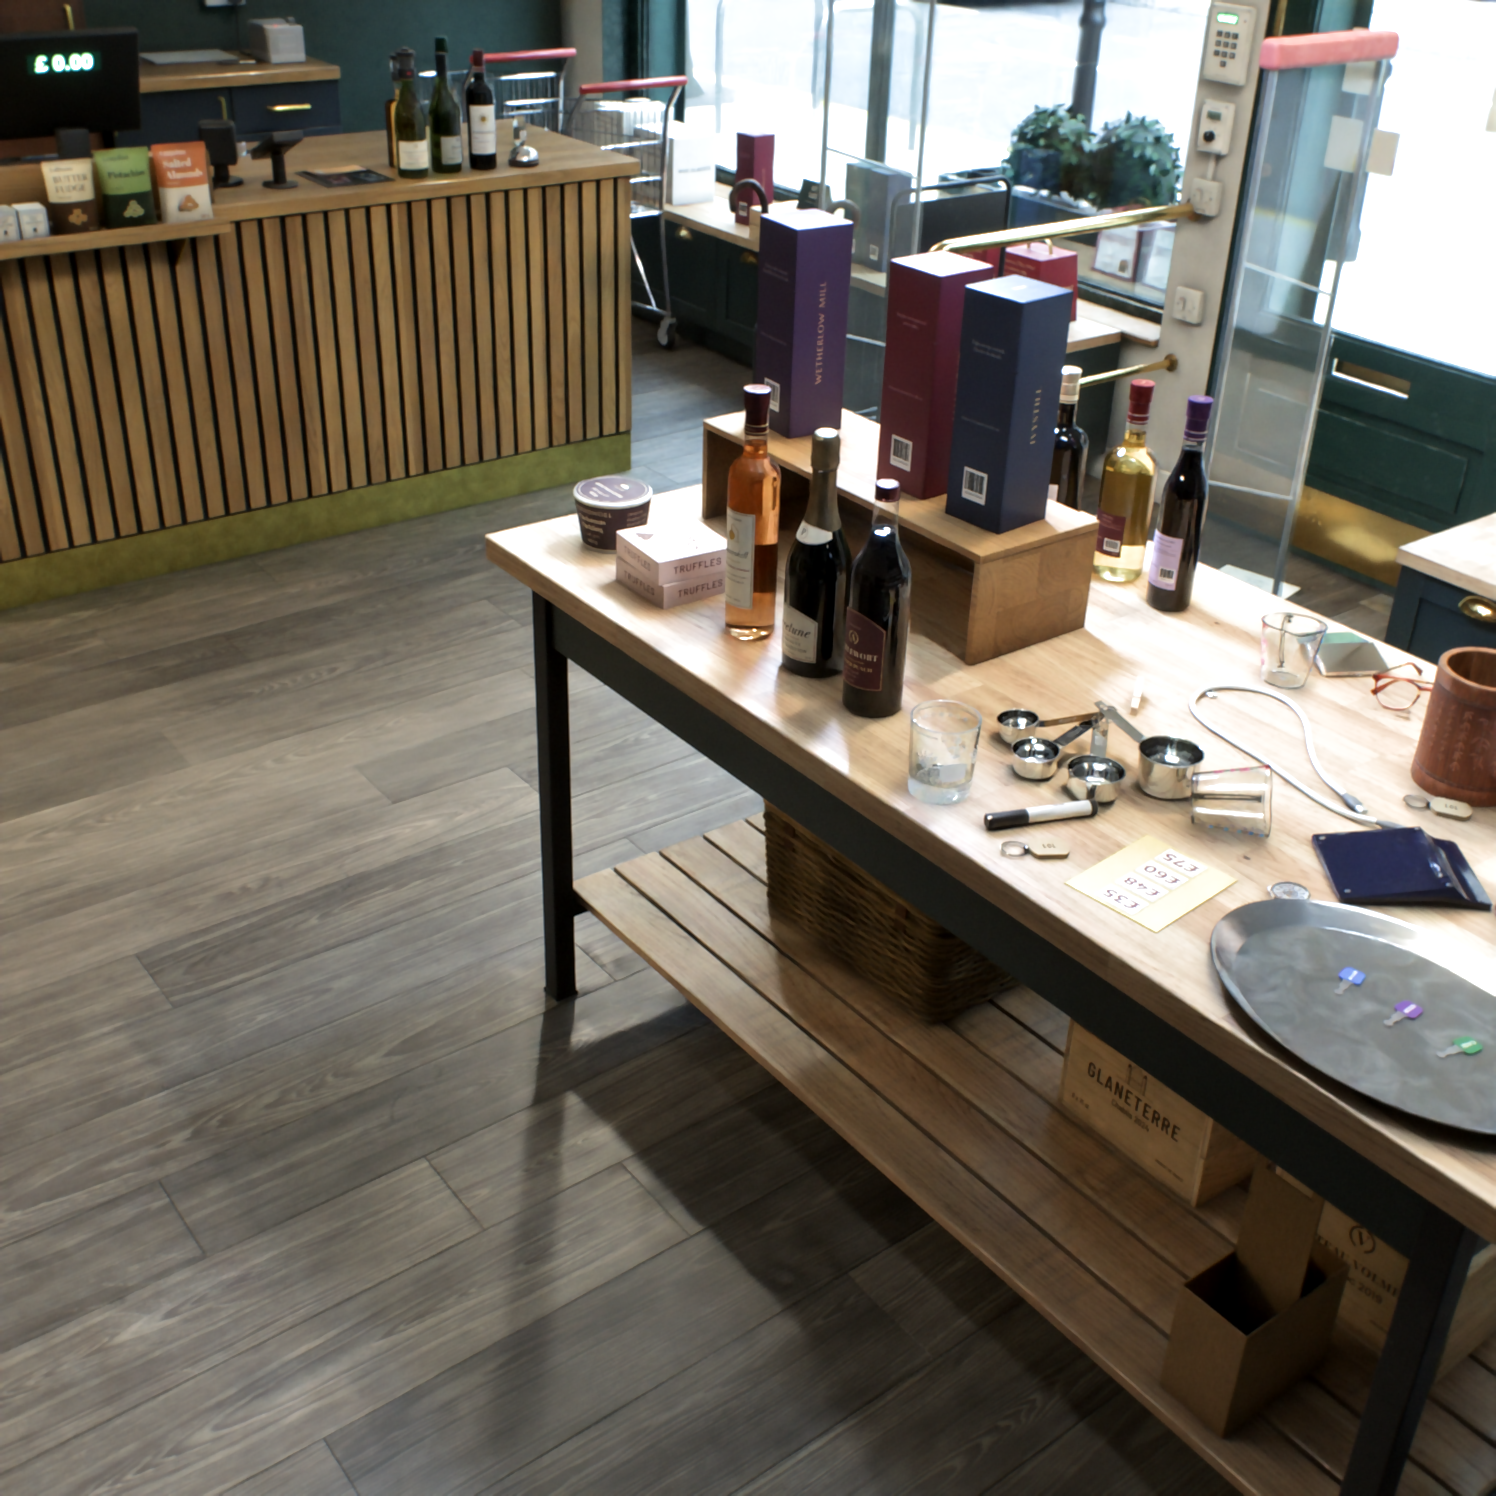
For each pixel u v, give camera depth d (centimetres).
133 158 398.0
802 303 249.3
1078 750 211.9
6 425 412.3
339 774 367.7
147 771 366.1
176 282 423.4
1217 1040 167.1
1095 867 189.1
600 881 299.2
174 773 365.8
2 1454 219.5
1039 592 233.2
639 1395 230.8
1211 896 184.9
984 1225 231.4
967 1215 232.9
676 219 627.0
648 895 296.1
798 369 254.0
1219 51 459.2
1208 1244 229.8
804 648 224.1
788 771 225.5
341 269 446.9
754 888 298.9
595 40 693.0
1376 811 201.6
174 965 308.4
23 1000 298.5
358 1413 226.8
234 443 448.9
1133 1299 221.0
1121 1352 213.5
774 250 249.5
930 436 234.5
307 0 644.1
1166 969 173.5
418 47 677.2
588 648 260.1
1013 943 197.9
